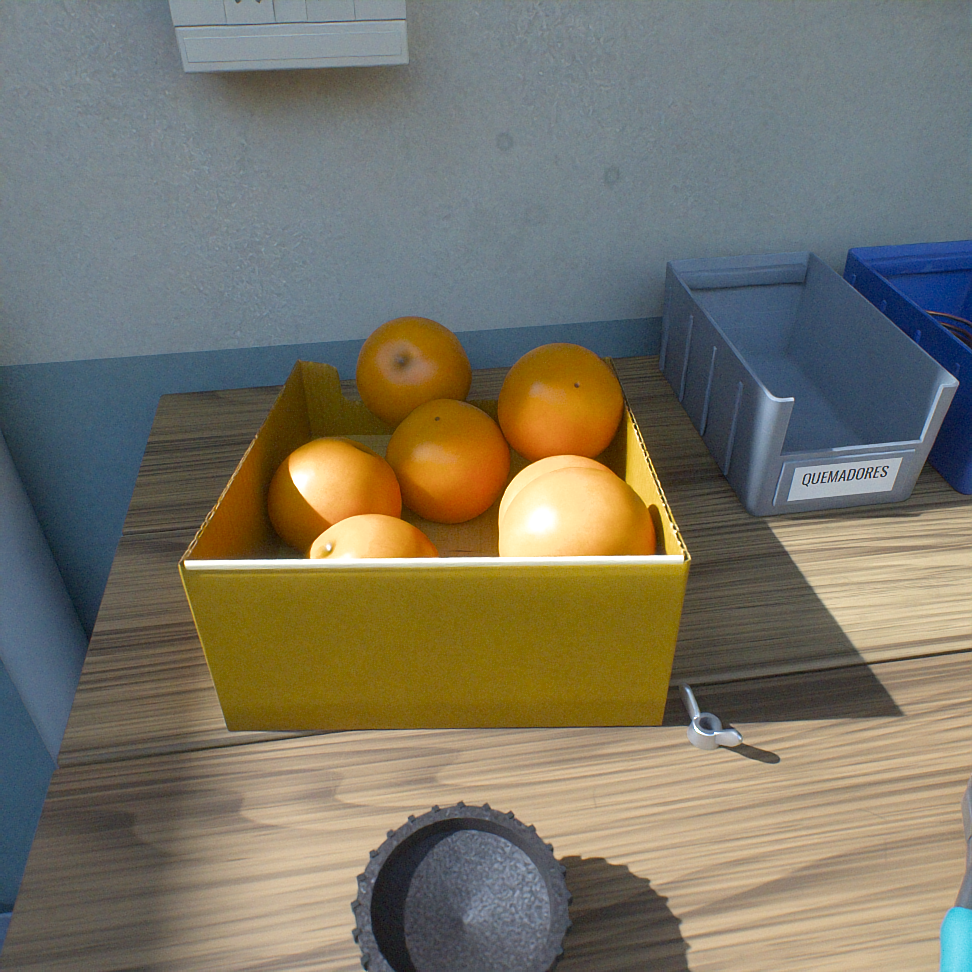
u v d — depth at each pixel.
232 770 0.385
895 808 0.369
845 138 0.625
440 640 0.366
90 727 0.404
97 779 0.382
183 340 0.640
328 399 0.569
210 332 0.640
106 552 0.744
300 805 0.371
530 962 0.288
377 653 0.370
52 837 0.360
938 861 0.350
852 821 0.364
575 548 0.358
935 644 0.442
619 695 0.389
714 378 0.548
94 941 0.327
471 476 0.471
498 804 0.371
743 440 0.514
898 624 0.453
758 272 0.622
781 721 0.405
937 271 0.645
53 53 0.519
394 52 0.505
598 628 0.363
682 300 0.589
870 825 0.363
